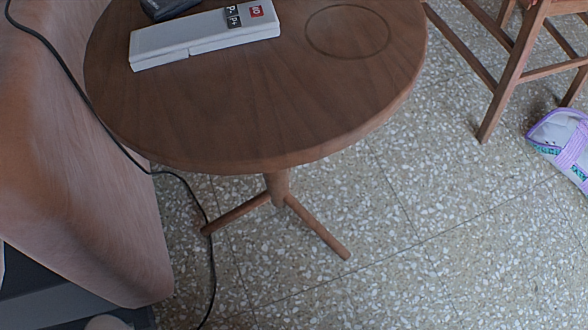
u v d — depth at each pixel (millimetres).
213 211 913
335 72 387
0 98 304
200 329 768
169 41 389
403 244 863
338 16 434
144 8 437
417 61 395
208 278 828
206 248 865
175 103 370
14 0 398
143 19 444
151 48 385
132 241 532
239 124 355
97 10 690
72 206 380
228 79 385
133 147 355
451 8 1306
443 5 1314
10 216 320
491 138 1009
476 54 1180
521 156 977
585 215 876
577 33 1268
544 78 1130
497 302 779
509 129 1024
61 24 461
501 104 865
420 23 428
